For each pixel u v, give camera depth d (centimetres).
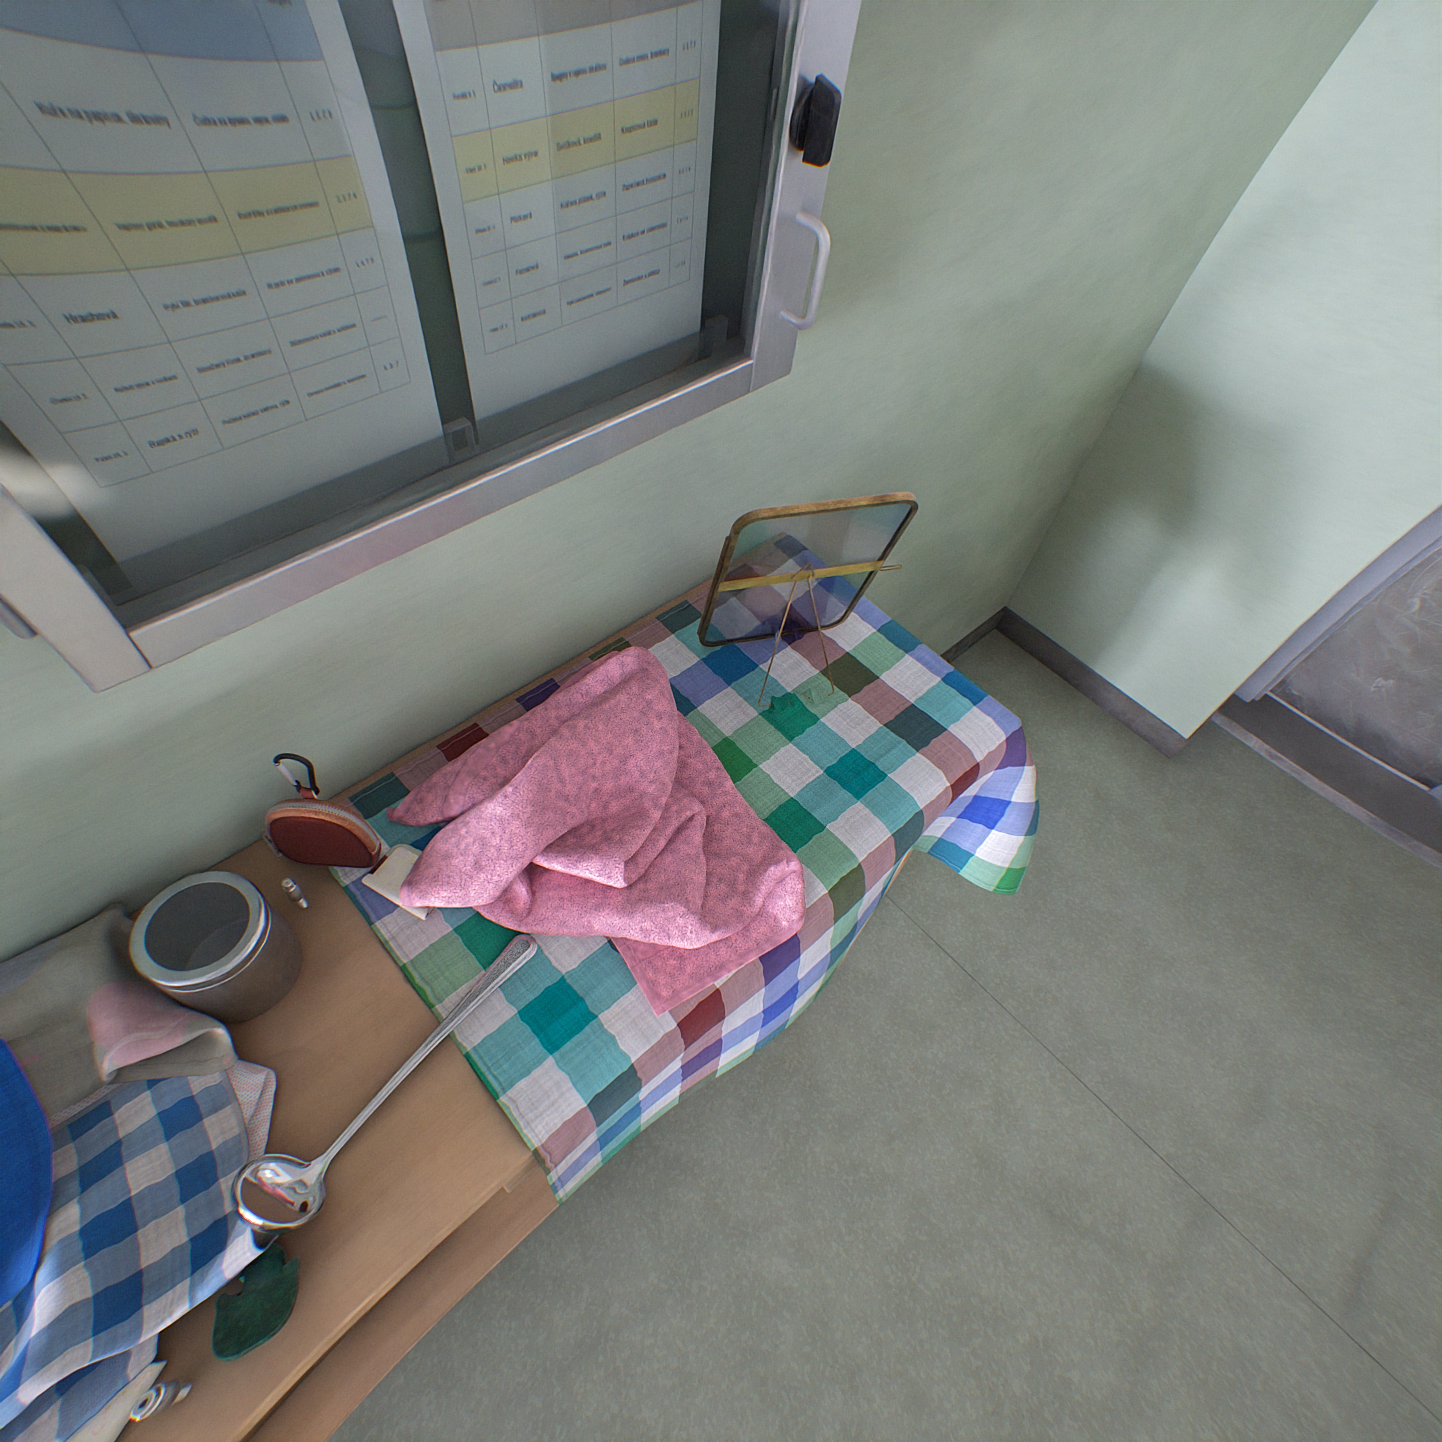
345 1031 65.1
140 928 59.2
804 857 76.9
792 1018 88.3
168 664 56.1
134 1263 55.0
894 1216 133.7
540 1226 128.2
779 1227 131.3
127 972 65.0
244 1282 55.1
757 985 73.0
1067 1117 144.8
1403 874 179.9
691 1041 70.2
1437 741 184.8
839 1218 132.8
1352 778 193.2
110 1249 54.8
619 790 75.8
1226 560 159.4
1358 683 188.4
